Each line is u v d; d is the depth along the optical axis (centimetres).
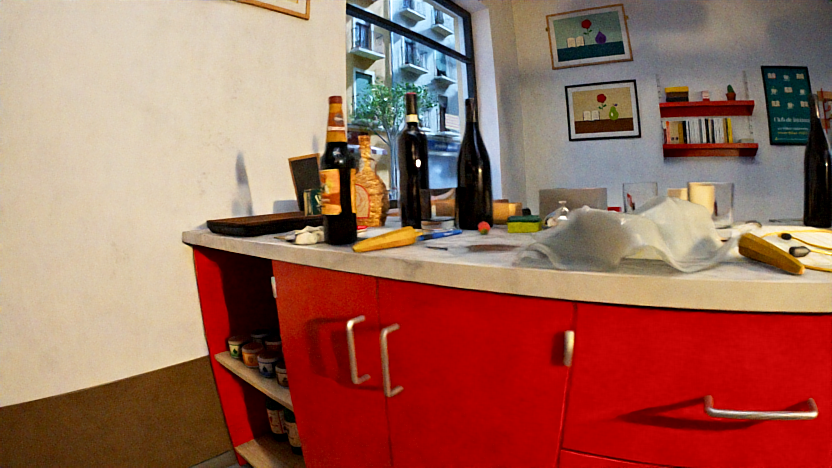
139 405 94.2
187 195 114.0
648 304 36.1
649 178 278.0
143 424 94.1
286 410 117.8
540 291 43.7
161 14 99.1
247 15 126.7
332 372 70.3
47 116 73.1
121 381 90.4
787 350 26.5
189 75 111.2
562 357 43.3
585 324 41.5
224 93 123.0
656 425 36.1
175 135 109.3
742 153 226.1
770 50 197.6
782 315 27.2
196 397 111.8
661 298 35.2
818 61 170.2
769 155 212.4
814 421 23.0
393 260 56.9
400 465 62.1
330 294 67.8
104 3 81.7
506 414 48.5
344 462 72.4
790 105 194.0
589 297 40.2
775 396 27.0
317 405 75.1
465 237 74.3
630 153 285.7
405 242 65.8
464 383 52.3
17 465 53.0
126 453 86.7
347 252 62.9
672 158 264.4
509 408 48.1
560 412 43.7
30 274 70.2
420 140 89.5
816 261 29.9
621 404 38.9
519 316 46.5
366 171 103.4
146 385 97.4
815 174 51.9
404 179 90.4
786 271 29.1
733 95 215.9
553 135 325.1
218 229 98.7
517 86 332.9
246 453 115.6
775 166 210.0
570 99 310.5
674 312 35.1
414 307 56.5
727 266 35.2
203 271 114.8
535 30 321.8
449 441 54.8
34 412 63.7
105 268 90.7
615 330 39.3
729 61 222.6
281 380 96.3
